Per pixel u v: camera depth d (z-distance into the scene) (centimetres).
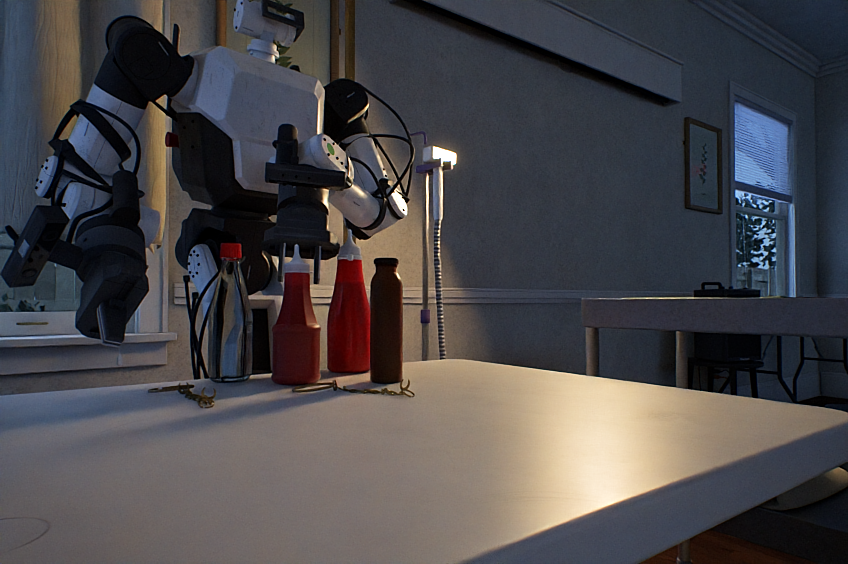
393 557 27.8
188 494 37.0
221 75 101.3
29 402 70.8
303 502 35.4
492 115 267.4
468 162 257.7
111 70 96.4
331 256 93.7
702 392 77.9
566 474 41.1
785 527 85.5
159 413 63.6
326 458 45.3
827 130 502.8
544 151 289.3
